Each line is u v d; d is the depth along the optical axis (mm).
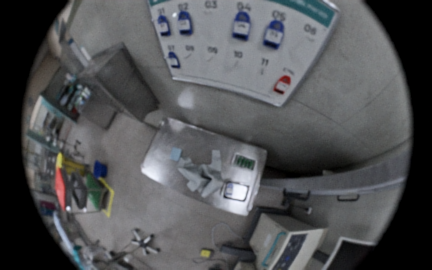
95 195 979
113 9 116
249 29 186
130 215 1121
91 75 261
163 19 195
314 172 1032
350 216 247
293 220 802
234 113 592
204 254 919
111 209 1094
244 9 147
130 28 229
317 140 489
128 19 187
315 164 803
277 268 289
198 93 537
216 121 753
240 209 581
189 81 448
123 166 1452
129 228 1008
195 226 1155
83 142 1585
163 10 170
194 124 948
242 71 325
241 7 144
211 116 713
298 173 1314
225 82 396
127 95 499
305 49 171
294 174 1415
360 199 236
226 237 1083
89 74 274
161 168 683
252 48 240
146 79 547
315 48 152
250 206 587
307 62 198
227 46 259
